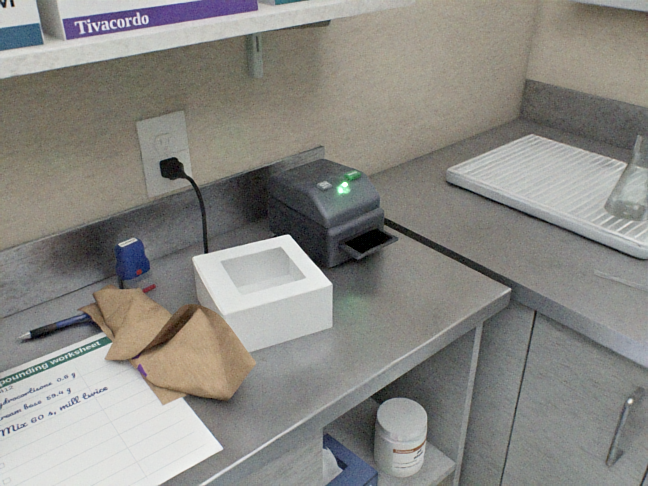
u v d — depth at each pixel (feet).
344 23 3.648
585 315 2.929
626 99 4.575
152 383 2.543
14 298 2.934
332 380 2.565
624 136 4.649
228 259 2.938
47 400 2.471
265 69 3.407
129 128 3.019
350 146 4.078
